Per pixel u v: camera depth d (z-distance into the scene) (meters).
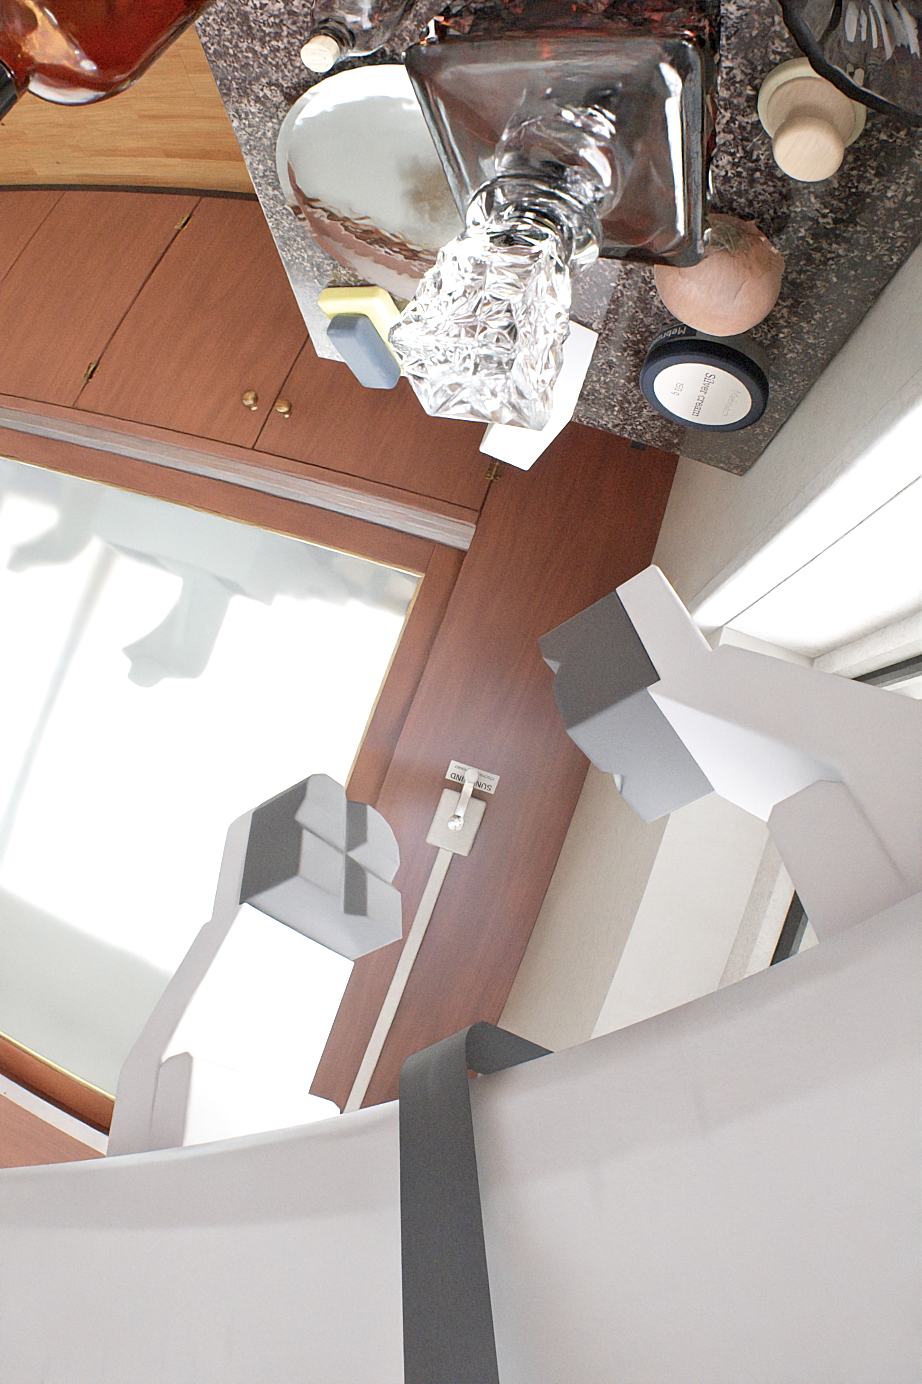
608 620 0.065
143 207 1.343
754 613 0.493
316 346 0.645
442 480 1.169
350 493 1.176
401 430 1.190
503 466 1.165
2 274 1.341
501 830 1.065
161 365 1.250
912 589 0.359
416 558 1.205
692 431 0.578
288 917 0.075
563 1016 0.612
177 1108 0.055
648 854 0.543
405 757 1.092
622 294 0.443
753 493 0.568
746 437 0.553
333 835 0.081
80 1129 1.001
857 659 0.453
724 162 0.304
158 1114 0.056
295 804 0.079
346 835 0.084
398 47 0.291
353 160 0.386
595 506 1.147
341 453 1.188
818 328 0.397
